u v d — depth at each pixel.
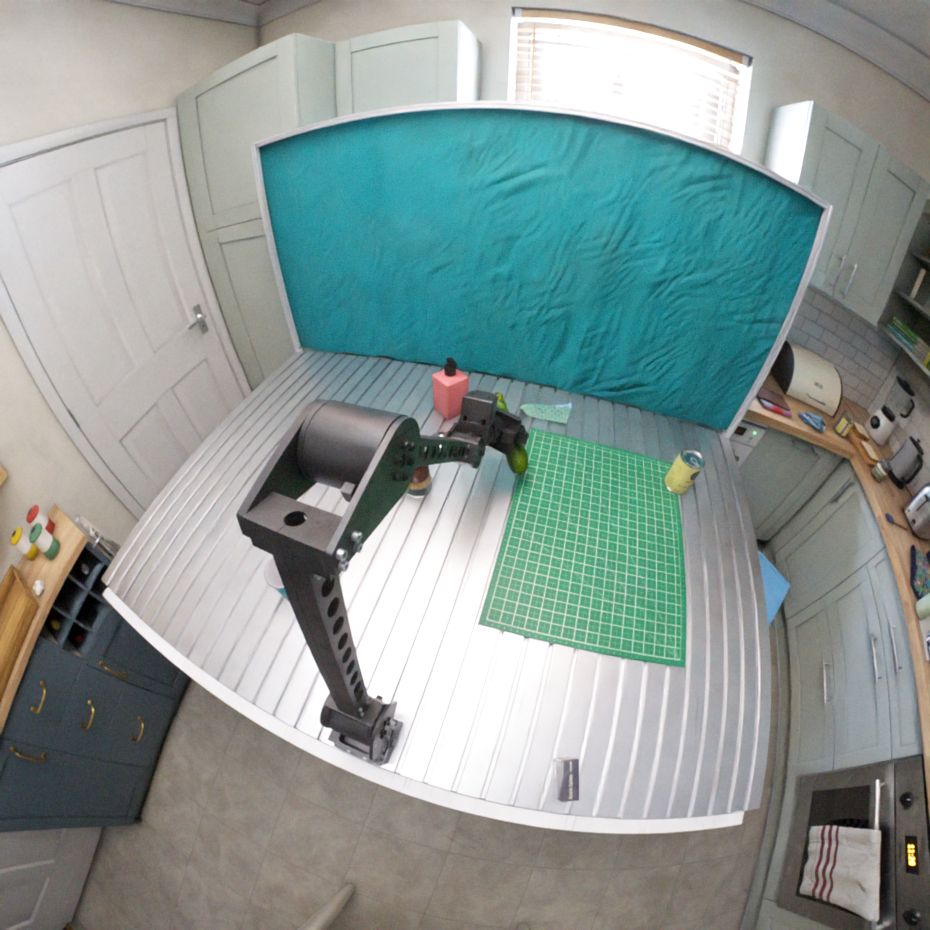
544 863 0.798
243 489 0.873
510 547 0.778
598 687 0.579
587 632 0.649
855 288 0.689
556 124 0.570
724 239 0.641
